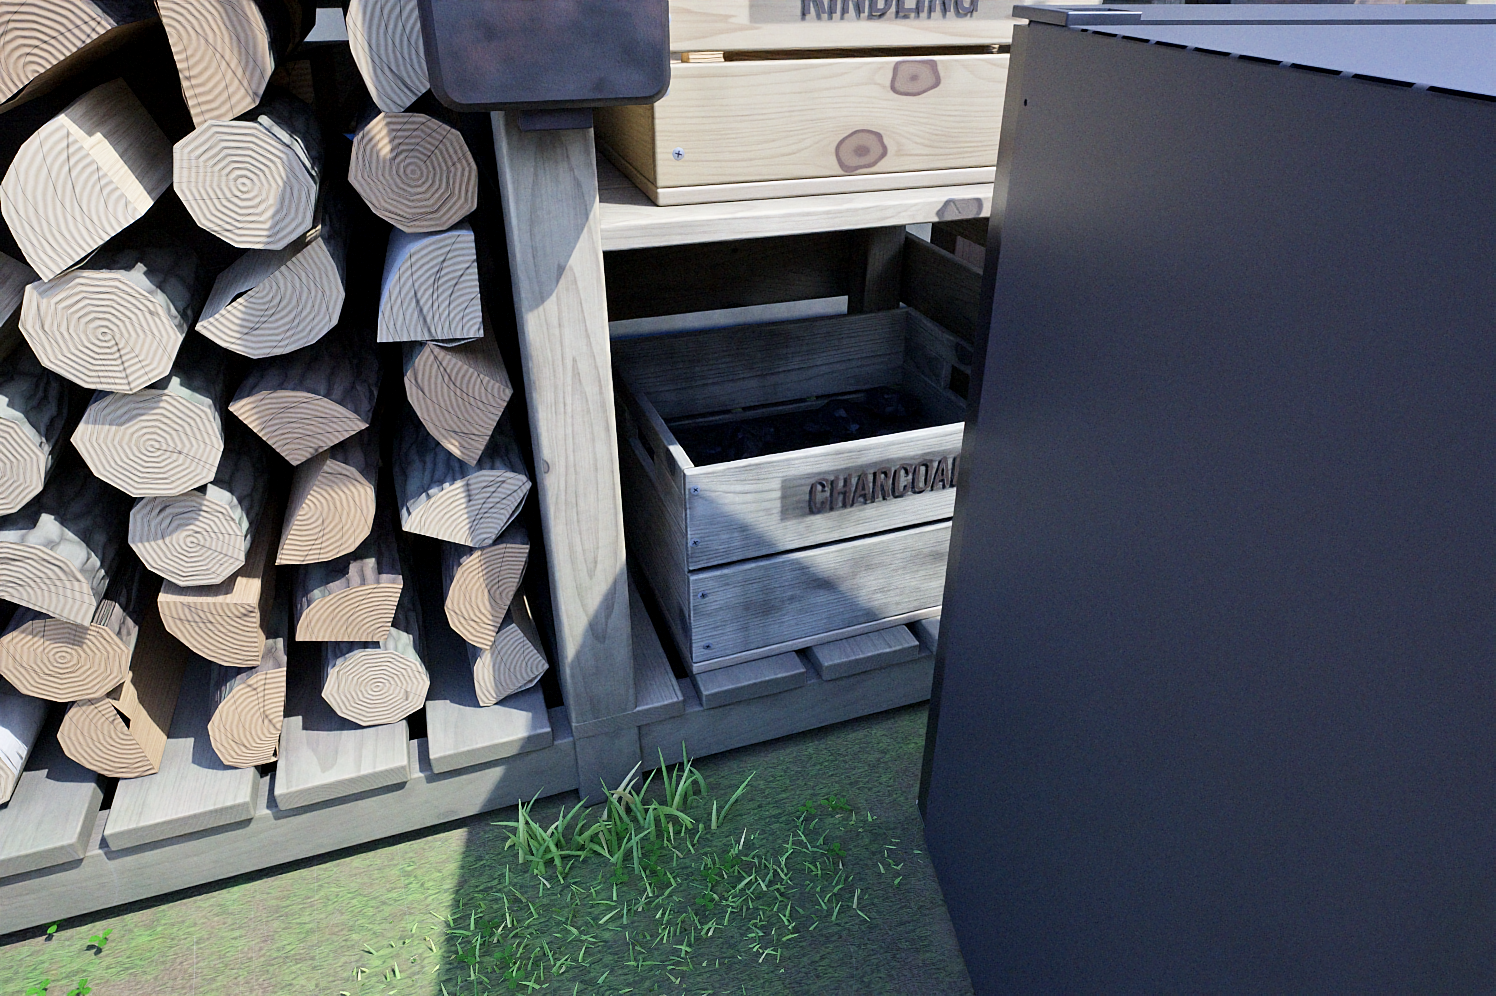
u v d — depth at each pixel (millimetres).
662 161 627
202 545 663
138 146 596
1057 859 514
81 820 690
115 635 668
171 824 694
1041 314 499
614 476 684
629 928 726
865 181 678
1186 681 376
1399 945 271
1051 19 469
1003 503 569
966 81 668
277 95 662
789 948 712
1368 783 280
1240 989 350
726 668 839
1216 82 337
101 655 671
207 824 704
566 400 644
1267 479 319
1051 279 484
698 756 852
